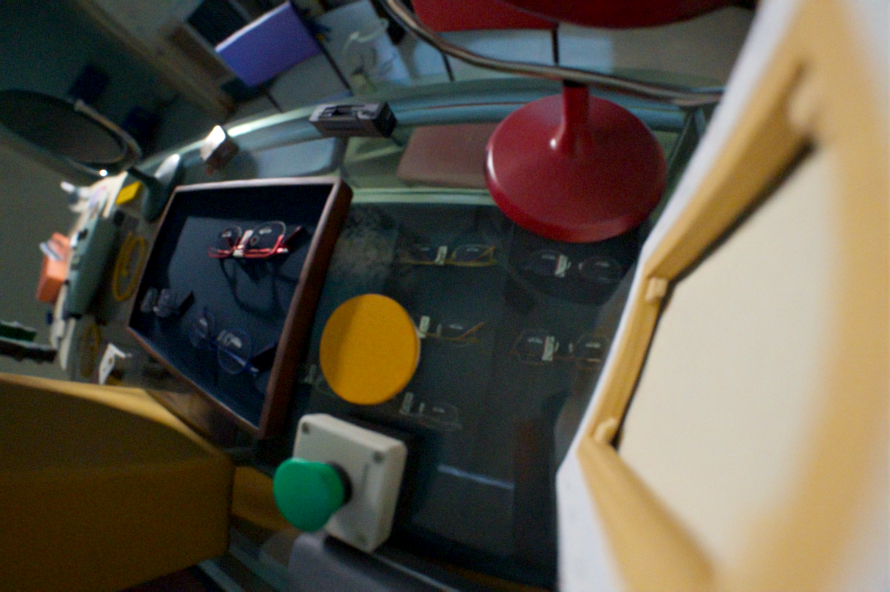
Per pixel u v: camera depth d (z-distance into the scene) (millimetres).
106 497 127
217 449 240
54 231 1193
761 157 53
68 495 104
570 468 139
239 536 243
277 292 260
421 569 157
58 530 93
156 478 165
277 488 137
